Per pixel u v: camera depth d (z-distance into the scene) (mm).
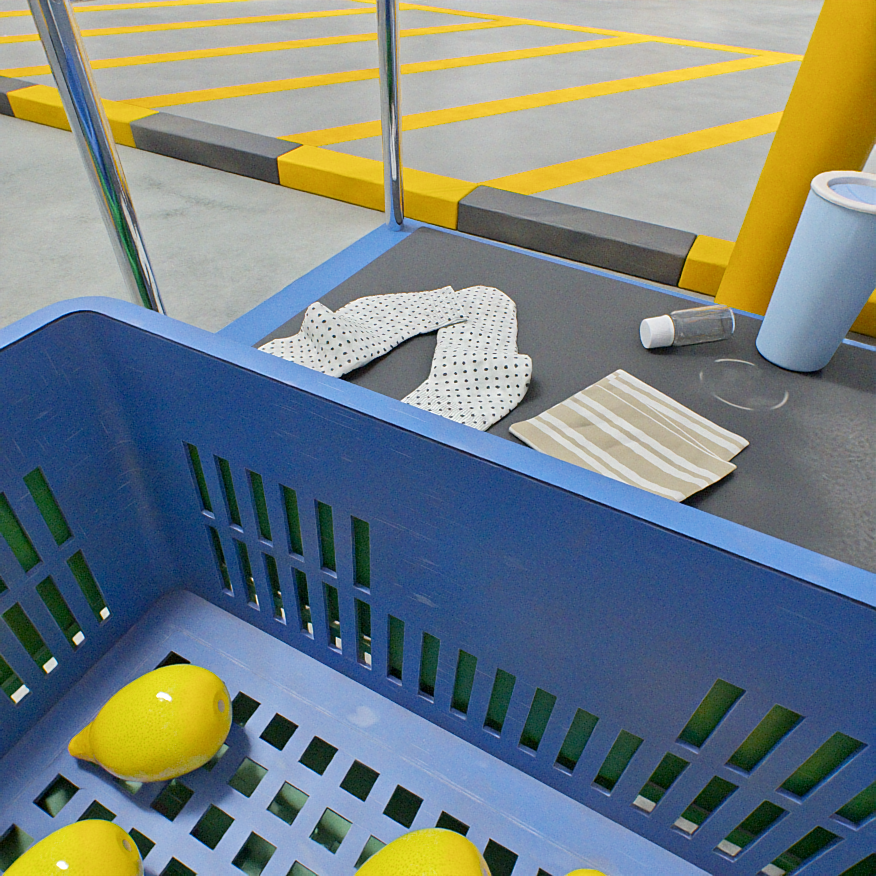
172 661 496
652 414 571
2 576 356
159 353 348
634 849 359
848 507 500
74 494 384
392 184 804
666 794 335
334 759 389
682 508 260
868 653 239
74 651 412
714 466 519
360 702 416
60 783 429
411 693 401
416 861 298
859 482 521
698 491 508
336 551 363
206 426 361
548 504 275
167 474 406
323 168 1285
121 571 430
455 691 391
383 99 742
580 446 535
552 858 354
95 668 427
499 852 408
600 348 653
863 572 239
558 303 716
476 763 390
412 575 342
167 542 449
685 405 588
